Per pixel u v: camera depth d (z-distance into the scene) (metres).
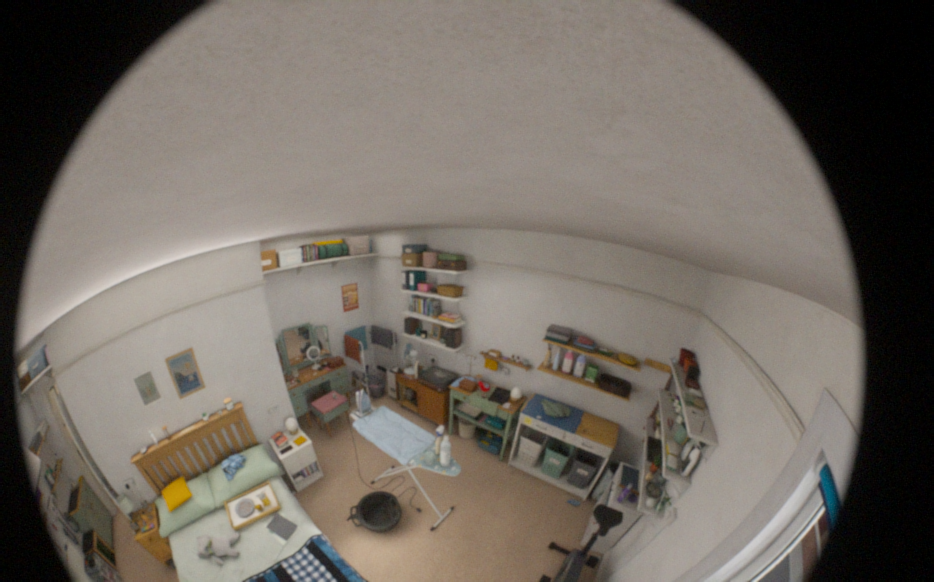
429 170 0.395
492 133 0.217
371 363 4.581
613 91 0.084
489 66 0.094
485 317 3.016
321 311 3.580
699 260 0.921
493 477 2.843
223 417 1.921
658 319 1.798
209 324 1.693
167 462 1.431
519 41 0.063
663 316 1.756
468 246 2.816
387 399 4.239
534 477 2.808
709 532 0.536
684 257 1.087
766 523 0.211
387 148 0.271
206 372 1.760
